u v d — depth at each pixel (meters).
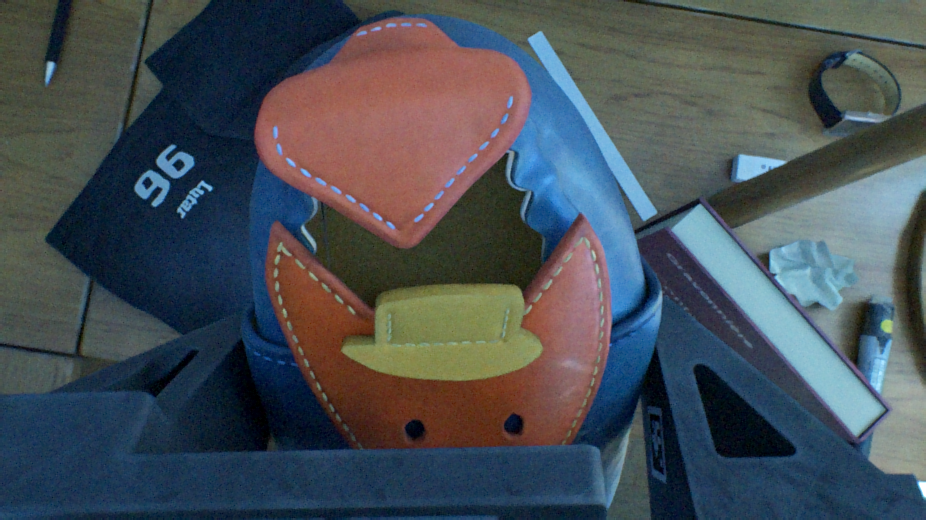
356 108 0.079
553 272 0.096
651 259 0.461
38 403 0.091
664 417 0.120
